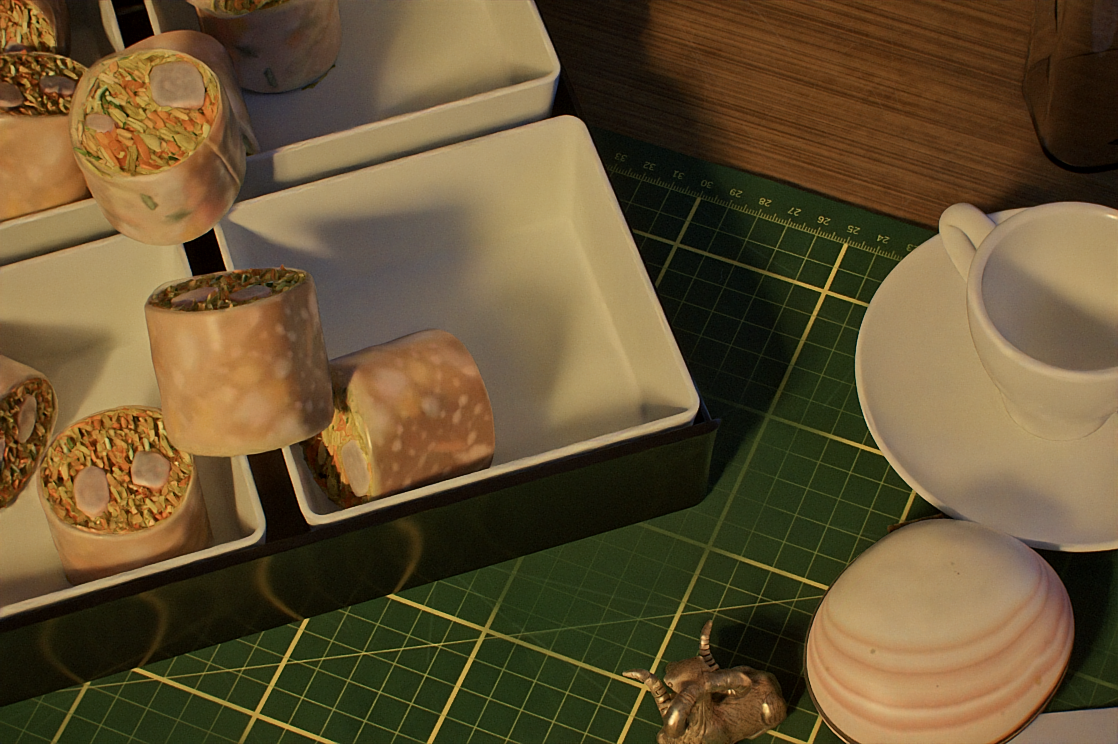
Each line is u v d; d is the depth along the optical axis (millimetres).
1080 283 833
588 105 925
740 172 904
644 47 938
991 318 824
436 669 807
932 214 896
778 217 893
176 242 833
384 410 789
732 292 878
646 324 829
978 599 768
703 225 892
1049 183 901
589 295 873
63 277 842
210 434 760
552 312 870
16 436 824
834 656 771
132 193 802
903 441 827
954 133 914
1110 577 817
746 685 768
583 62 935
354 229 864
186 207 815
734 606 816
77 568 800
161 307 760
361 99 920
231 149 817
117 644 794
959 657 763
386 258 878
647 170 905
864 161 908
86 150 804
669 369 815
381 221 865
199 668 810
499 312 871
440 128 870
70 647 787
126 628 788
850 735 769
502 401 852
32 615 763
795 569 822
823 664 773
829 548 826
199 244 892
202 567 770
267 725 799
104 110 806
